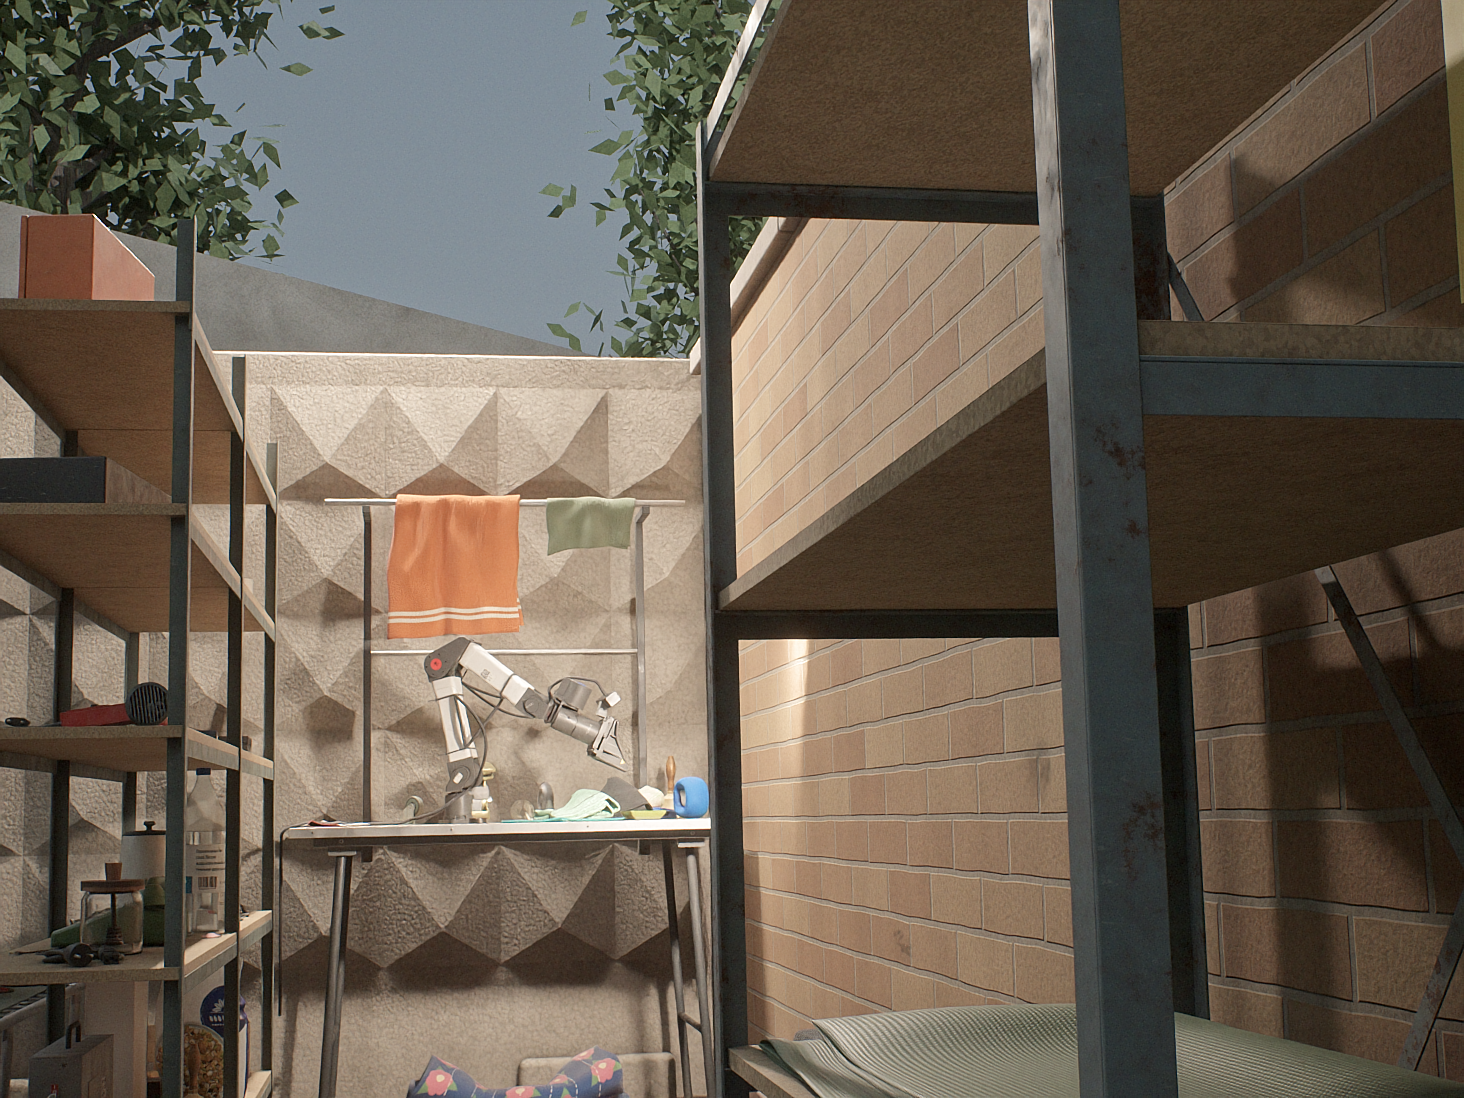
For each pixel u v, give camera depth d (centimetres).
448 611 467.6
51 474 295.3
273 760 463.0
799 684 377.1
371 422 495.6
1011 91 156.8
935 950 277.8
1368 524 127.6
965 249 262.7
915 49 147.7
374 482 493.7
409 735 486.4
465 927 480.1
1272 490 112.6
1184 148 171.4
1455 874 138.1
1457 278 137.9
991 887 250.7
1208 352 78.7
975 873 257.9
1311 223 160.6
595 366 508.7
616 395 508.2
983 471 104.0
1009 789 243.1
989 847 251.6
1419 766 138.0
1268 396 78.4
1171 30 145.0
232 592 378.7
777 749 400.1
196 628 455.4
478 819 422.5
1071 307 77.2
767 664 411.6
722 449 176.7
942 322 274.3
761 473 418.8
